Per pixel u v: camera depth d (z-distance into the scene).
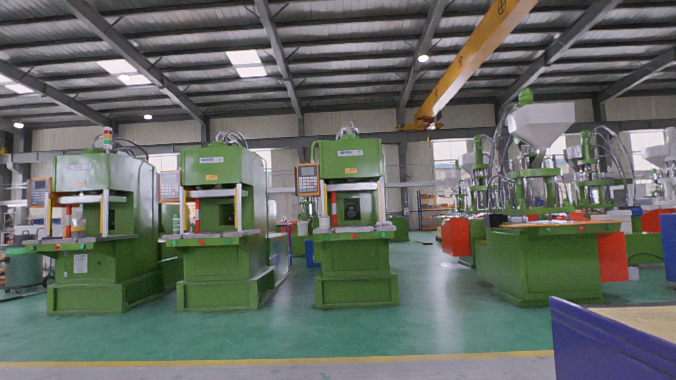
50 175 16.201
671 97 15.228
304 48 11.143
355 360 1.983
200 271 3.220
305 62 11.698
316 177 3.164
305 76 12.771
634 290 3.209
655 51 11.955
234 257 3.217
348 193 3.550
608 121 14.606
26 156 15.662
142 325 2.818
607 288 3.344
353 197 3.544
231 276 3.211
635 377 0.339
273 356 2.091
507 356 1.934
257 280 3.223
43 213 16.055
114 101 14.007
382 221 3.069
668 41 11.299
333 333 2.458
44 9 8.801
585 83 14.304
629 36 11.006
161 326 2.774
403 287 3.859
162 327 2.747
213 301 3.223
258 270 3.628
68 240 2.982
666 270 3.186
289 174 15.046
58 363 2.079
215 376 1.849
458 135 14.864
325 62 11.716
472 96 15.347
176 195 3.208
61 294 3.293
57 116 15.179
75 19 8.968
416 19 9.617
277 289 4.043
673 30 10.748
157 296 3.846
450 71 10.055
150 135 16.145
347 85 13.708
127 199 3.648
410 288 3.792
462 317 2.685
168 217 4.497
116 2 8.681
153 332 2.628
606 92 14.563
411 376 1.758
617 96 15.316
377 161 3.173
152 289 3.851
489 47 7.661
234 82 12.851
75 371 1.960
